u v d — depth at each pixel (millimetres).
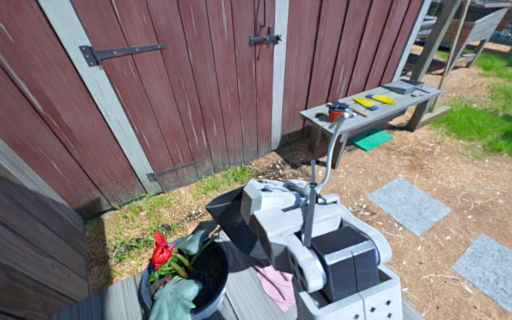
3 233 783
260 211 174
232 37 1261
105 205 1509
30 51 906
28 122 1037
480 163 1972
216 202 303
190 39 1159
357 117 1704
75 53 964
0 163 929
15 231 843
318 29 1527
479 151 2098
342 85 2028
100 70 1043
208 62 1276
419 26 2059
